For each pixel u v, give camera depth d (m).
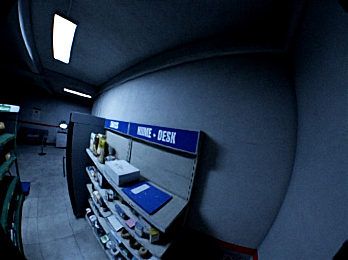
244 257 0.336
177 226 0.620
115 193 0.868
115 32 0.739
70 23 0.443
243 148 0.545
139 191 0.618
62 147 3.354
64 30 0.488
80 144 1.146
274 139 0.452
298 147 0.350
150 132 0.825
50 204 0.811
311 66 0.217
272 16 0.339
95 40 0.802
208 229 0.544
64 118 3.648
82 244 0.563
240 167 0.535
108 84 1.950
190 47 0.866
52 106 3.025
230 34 0.655
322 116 0.191
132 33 0.777
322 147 0.180
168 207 0.522
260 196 0.434
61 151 2.999
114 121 1.229
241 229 0.432
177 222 0.627
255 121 0.526
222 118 0.640
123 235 0.578
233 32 0.625
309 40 0.169
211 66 0.726
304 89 0.305
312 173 0.207
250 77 0.562
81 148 1.159
